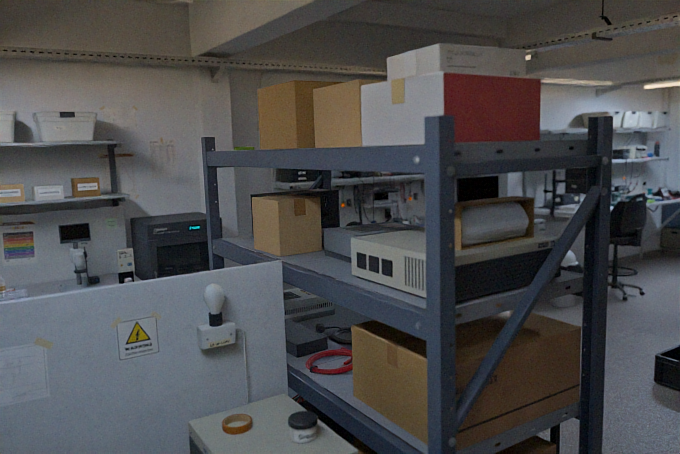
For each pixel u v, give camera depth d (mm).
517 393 1472
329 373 1860
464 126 1289
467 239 1408
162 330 1541
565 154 1474
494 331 1572
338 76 5200
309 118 2024
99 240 4148
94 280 3845
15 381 1358
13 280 3874
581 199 7268
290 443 1411
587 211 1477
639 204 6078
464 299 1377
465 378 1366
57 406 1415
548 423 1551
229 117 4518
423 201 5823
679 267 7667
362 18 5138
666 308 5866
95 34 4068
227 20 3766
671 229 8226
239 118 4722
